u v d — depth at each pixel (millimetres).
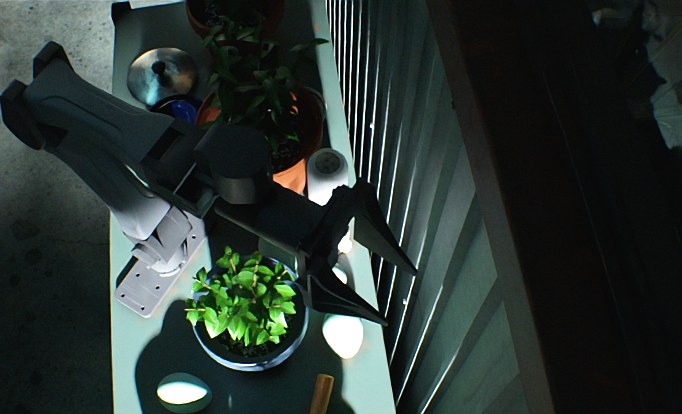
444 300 956
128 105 773
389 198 1299
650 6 620
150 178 760
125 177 955
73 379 1901
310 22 1378
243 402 1054
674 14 634
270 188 726
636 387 465
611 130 576
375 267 1778
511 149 566
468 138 628
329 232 695
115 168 940
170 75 1305
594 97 590
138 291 1120
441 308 984
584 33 622
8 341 1945
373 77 1398
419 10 855
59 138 867
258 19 977
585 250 528
